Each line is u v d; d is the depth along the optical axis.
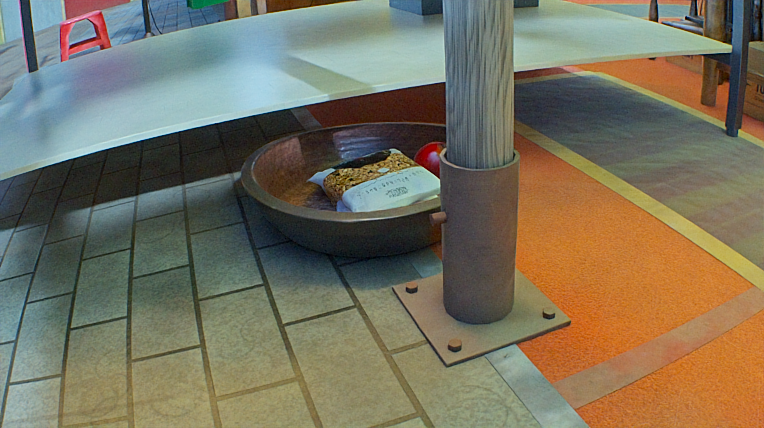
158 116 0.878
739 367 0.607
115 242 0.984
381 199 0.892
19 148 0.830
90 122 0.902
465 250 0.682
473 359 0.679
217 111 0.866
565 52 1.100
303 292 0.824
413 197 0.973
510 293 0.728
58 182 1.283
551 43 1.182
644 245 0.880
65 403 0.606
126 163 1.350
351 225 0.795
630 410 0.579
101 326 0.757
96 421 0.585
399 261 0.884
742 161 1.156
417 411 0.609
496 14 0.558
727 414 0.544
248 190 0.878
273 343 0.724
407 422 0.595
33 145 0.831
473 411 0.604
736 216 0.937
